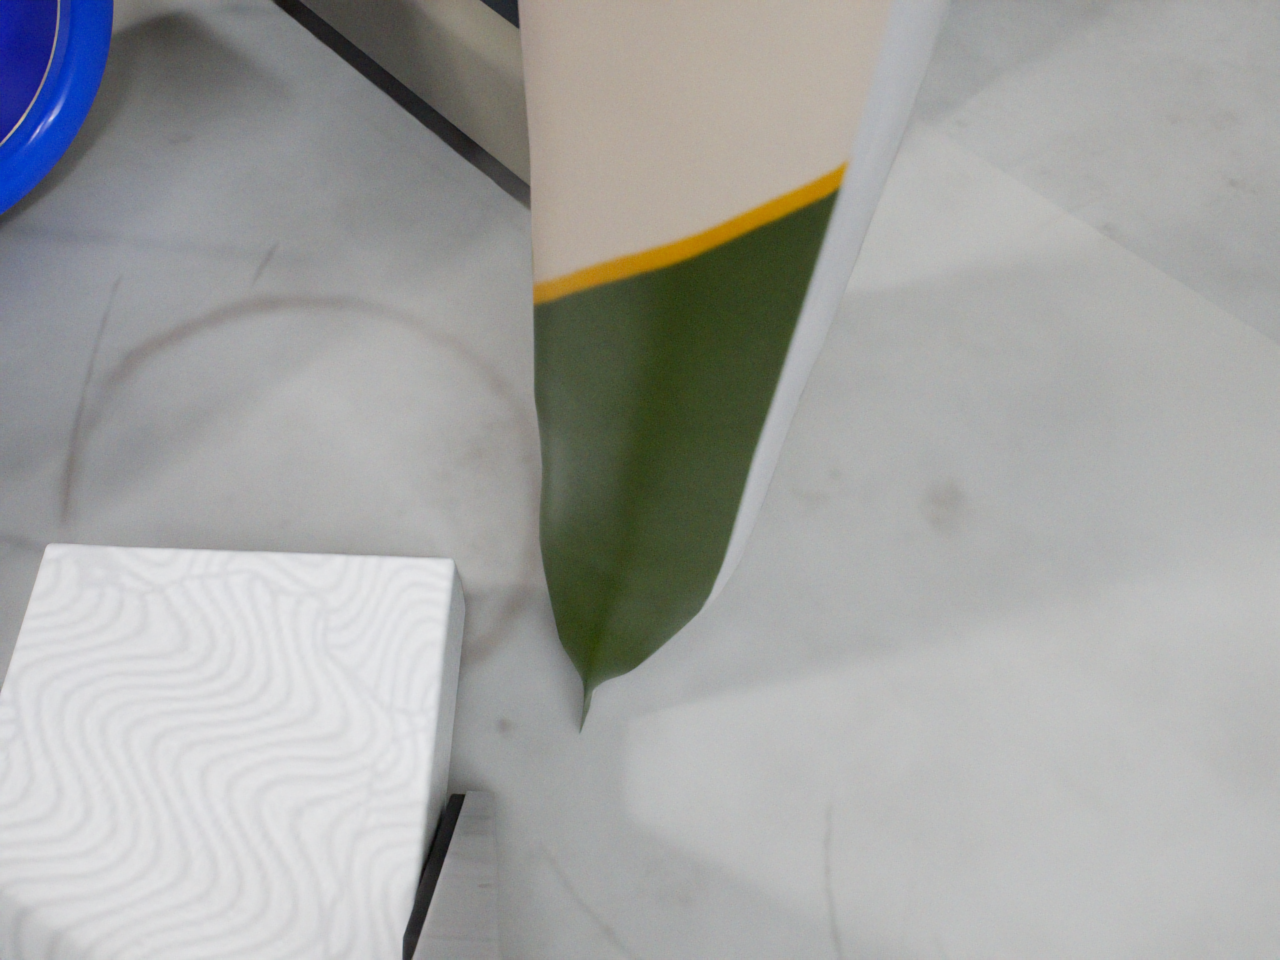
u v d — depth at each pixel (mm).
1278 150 221
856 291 199
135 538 170
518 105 179
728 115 63
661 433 92
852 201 70
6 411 180
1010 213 210
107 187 205
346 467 177
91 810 124
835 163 66
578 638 134
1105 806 155
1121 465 183
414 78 199
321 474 177
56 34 190
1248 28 239
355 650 134
